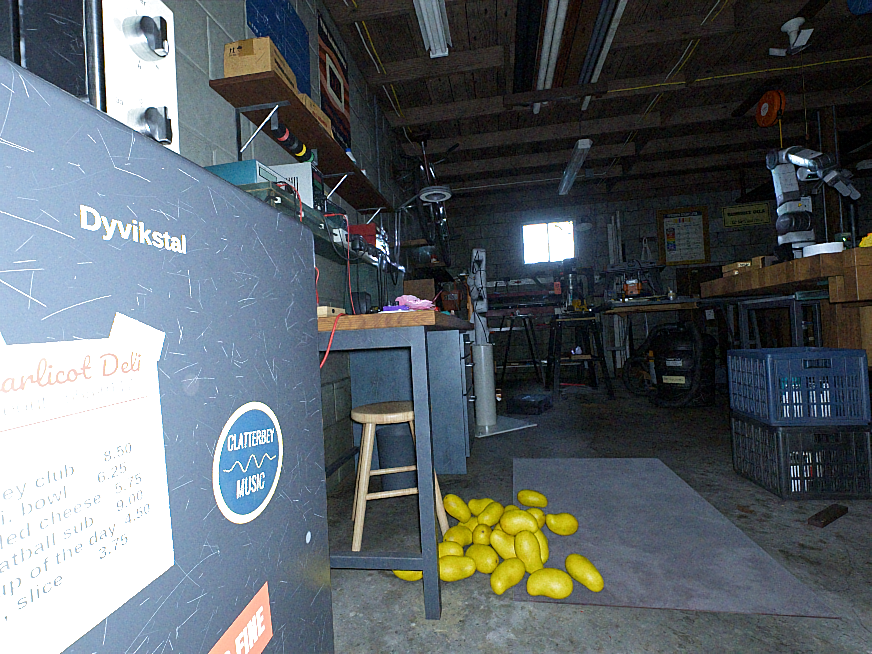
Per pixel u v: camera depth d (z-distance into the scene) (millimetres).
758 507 1526
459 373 2068
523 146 4400
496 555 1199
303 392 443
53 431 196
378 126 3126
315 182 1400
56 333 201
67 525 200
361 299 1986
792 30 2562
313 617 437
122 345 234
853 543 1253
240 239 349
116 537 224
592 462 2131
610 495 1701
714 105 3752
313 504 451
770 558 1193
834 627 921
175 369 272
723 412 3138
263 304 378
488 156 4599
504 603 1064
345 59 2463
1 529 174
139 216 251
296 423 425
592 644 910
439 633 969
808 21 2569
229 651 307
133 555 234
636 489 1748
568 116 3829
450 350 2075
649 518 1480
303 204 1244
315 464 461
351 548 1389
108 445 223
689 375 3359
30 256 191
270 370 383
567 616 1003
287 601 389
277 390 393
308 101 1500
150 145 263
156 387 256
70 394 205
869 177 5456
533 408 3420
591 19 2117
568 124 3939
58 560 195
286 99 1328
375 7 2322
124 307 238
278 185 1159
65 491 200
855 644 870
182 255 284
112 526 223
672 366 3426
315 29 2060
